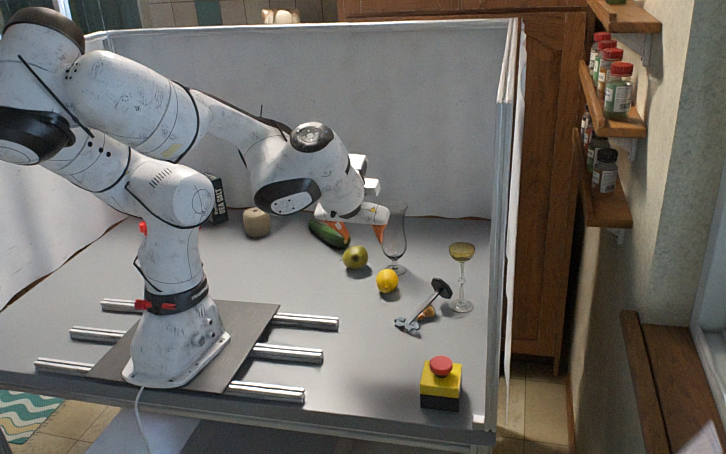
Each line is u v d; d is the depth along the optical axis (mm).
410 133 1674
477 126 1626
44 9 778
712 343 909
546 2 1660
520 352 2199
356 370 1152
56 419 2168
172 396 1124
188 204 1005
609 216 1141
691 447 752
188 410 1155
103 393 1165
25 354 1252
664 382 864
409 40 1568
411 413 1041
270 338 1261
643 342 951
